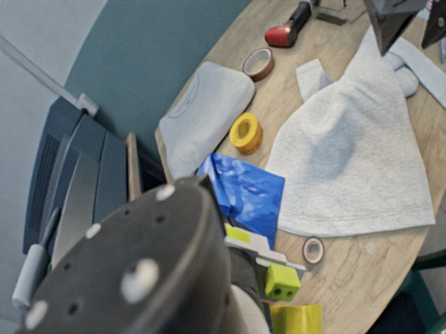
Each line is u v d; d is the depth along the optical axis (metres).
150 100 0.640
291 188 0.261
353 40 0.272
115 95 0.550
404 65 0.188
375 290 0.152
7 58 0.229
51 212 0.333
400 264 0.141
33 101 0.355
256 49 0.462
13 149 0.352
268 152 0.322
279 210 0.262
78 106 0.452
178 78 0.660
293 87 0.334
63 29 0.331
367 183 0.194
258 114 0.369
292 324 0.184
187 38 0.595
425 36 0.076
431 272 0.439
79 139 0.349
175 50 0.596
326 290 0.191
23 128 0.359
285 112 0.327
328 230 0.212
